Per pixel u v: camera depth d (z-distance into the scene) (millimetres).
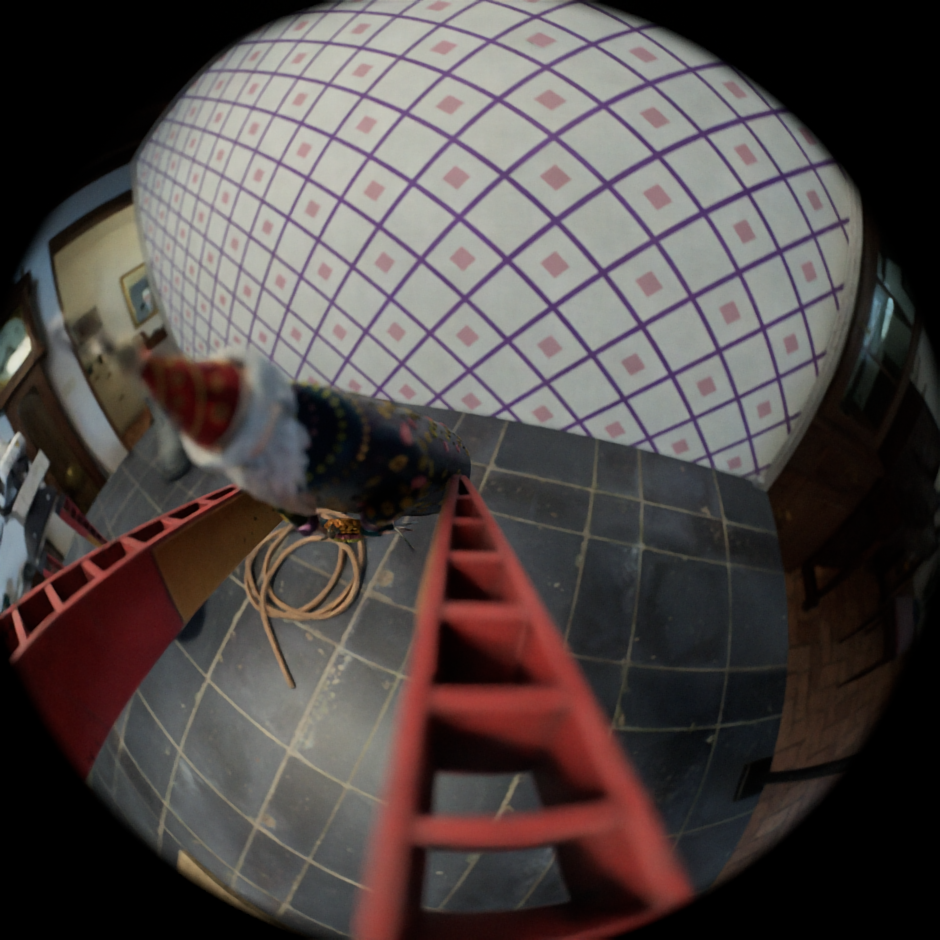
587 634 312
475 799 192
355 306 487
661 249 265
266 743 220
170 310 626
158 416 512
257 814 137
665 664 268
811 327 196
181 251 442
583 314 379
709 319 297
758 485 408
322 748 229
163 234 392
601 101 132
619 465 476
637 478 456
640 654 284
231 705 246
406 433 62
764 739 137
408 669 301
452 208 320
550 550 390
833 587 576
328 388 53
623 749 209
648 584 341
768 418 337
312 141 244
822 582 795
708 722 198
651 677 261
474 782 208
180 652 281
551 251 329
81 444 745
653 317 338
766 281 207
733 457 420
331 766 214
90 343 1544
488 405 557
